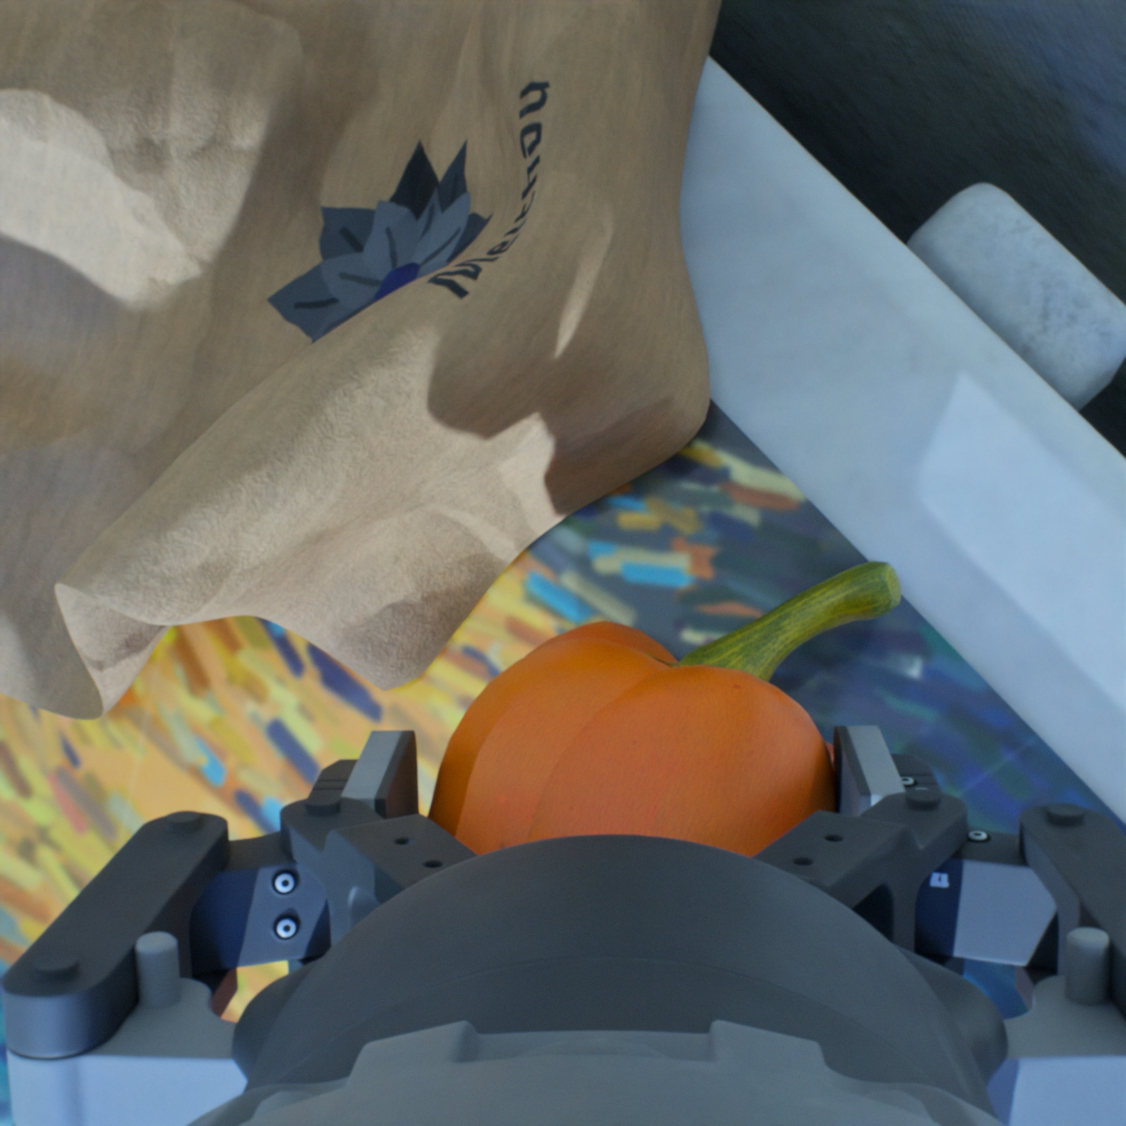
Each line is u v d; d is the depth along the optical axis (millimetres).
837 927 168
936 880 251
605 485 353
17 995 203
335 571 343
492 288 305
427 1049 111
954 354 362
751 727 283
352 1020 151
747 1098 101
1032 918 248
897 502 358
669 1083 102
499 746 293
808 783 283
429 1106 100
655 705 287
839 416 362
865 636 352
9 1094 361
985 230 390
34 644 362
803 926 163
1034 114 485
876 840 229
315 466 304
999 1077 200
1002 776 345
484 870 171
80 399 379
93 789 369
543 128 314
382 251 372
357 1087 107
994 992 339
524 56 323
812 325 366
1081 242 527
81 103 368
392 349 304
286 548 314
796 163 374
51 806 369
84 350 383
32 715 373
